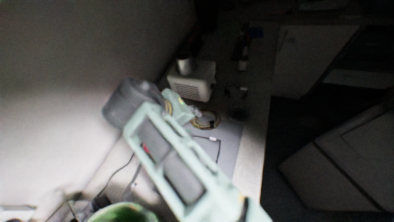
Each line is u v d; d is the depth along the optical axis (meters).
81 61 0.454
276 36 0.906
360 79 1.194
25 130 0.369
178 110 0.293
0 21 0.300
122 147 0.630
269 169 1.278
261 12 1.118
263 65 0.776
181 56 0.604
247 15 1.130
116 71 0.579
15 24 0.318
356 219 1.012
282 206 1.116
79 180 0.535
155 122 0.179
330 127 1.399
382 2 0.815
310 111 1.529
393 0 0.797
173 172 0.168
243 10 1.191
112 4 0.506
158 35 0.771
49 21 0.367
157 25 0.747
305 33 1.054
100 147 0.587
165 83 0.829
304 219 1.054
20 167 0.376
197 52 0.942
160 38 0.792
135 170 0.560
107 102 0.216
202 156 0.195
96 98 0.526
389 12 0.836
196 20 1.169
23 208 0.384
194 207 0.149
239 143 0.549
